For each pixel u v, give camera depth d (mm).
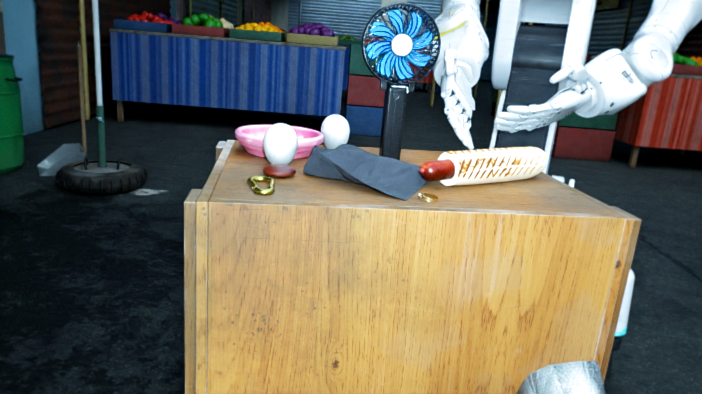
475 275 590
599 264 605
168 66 4498
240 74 4526
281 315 575
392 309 589
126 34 4424
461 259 583
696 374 1479
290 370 595
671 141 4336
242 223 542
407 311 592
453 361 617
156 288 1720
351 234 560
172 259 1947
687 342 1649
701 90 4230
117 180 2605
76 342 1396
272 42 4465
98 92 2624
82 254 1928
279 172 636
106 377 1267
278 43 4468
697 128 4311
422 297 590
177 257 1967
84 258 1897
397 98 770
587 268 604
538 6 1252
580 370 405
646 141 4332
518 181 726
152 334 1460
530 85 1245
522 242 586
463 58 963
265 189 568
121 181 2610
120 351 1373
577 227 589
